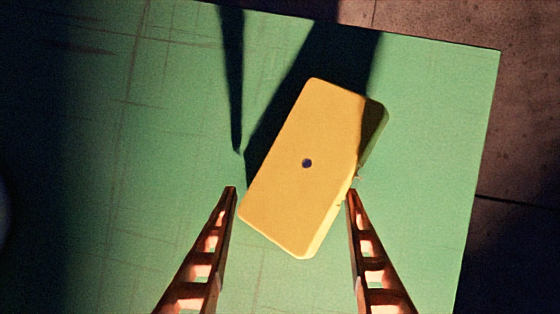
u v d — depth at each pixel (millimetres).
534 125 974
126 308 204
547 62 971
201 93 201
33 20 205
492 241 981
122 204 204
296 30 199
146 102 203
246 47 200
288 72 199
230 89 201
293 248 173
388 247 198
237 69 200
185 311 203
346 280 199
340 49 198
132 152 203
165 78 202
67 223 205
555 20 969
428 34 982
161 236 203
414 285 198
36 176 205
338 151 173
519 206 977
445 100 196
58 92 204
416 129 197
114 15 203
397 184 198
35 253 206
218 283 151
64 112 204
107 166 204
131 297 204
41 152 205
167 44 202
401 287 139
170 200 203
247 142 201
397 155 198
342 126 175
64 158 205
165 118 202
